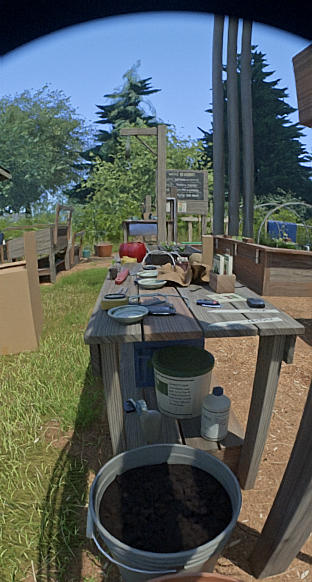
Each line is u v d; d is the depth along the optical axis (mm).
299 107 300
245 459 958
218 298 894
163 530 522
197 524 527
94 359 673
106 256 7026
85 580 632
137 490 610
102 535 483
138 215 9425
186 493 612
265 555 606
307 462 465
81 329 2323
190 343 1283
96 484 580
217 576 380
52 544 723
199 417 1142
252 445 896
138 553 426
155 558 433
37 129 15385
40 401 1341
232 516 559
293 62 262
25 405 1346
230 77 367
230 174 460
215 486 619
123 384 1365
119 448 813
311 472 449
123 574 584
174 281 1100
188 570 477
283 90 11198
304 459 476
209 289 1014
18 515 801
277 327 679
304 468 474
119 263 1607
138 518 536
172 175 4993
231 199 478
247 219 495
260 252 3485
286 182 12713
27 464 1001
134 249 1527
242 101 398
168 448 696
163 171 2852
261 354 815
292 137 12672
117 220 9561
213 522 531
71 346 2069
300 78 267
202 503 577
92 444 1197
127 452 666
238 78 11816
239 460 1026
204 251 1164
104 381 721
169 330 655
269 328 676
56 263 4742
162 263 1504
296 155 12396
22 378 1658
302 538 555
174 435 1046
